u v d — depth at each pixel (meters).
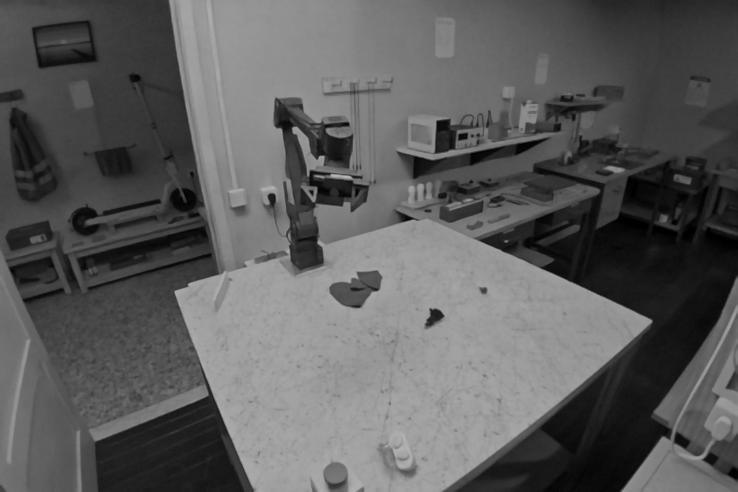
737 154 3.343
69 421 1.514
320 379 0.904
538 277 1.293
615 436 1.693
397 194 2.296
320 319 1.117
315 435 0.763
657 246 3.474
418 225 1.736
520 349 0.974
